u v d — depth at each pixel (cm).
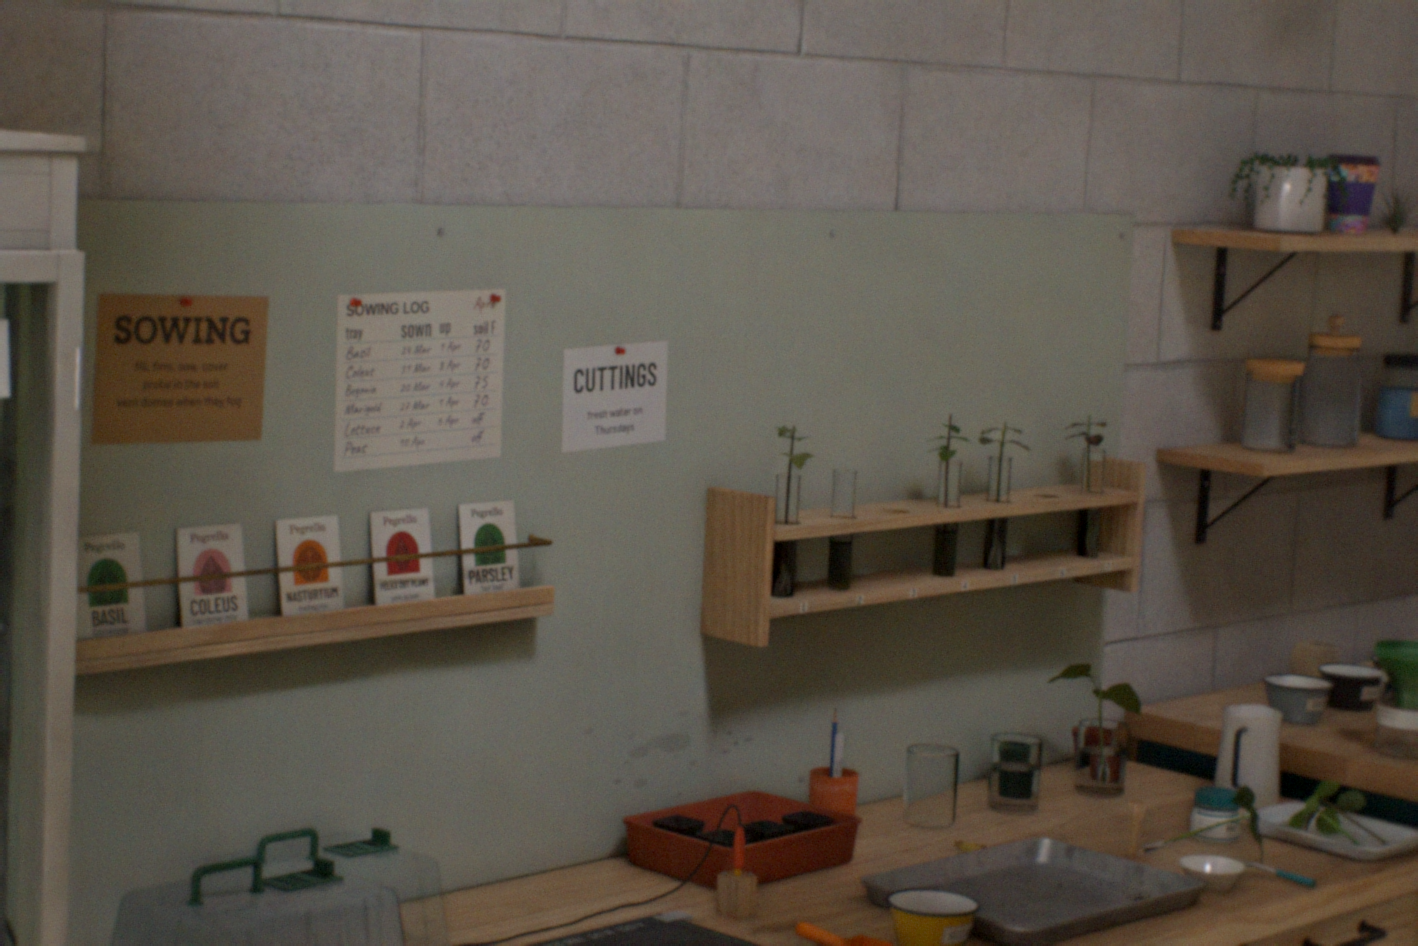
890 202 372.5
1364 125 453.1
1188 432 428.4
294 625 303.1
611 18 332.6
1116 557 401.5
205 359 295.3
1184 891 336.1
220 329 296.2
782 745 368.5
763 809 361.2
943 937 311.2
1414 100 462.9
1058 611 408.2
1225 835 369.9
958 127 380.6
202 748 301.3
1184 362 425.4
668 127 341.5
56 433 227.3
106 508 288.9
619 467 340.8
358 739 316.7
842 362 367.6
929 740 390.4
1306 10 437.1
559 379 331.9
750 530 347.5
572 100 329.7
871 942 311.5
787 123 356.5
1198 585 435.5
